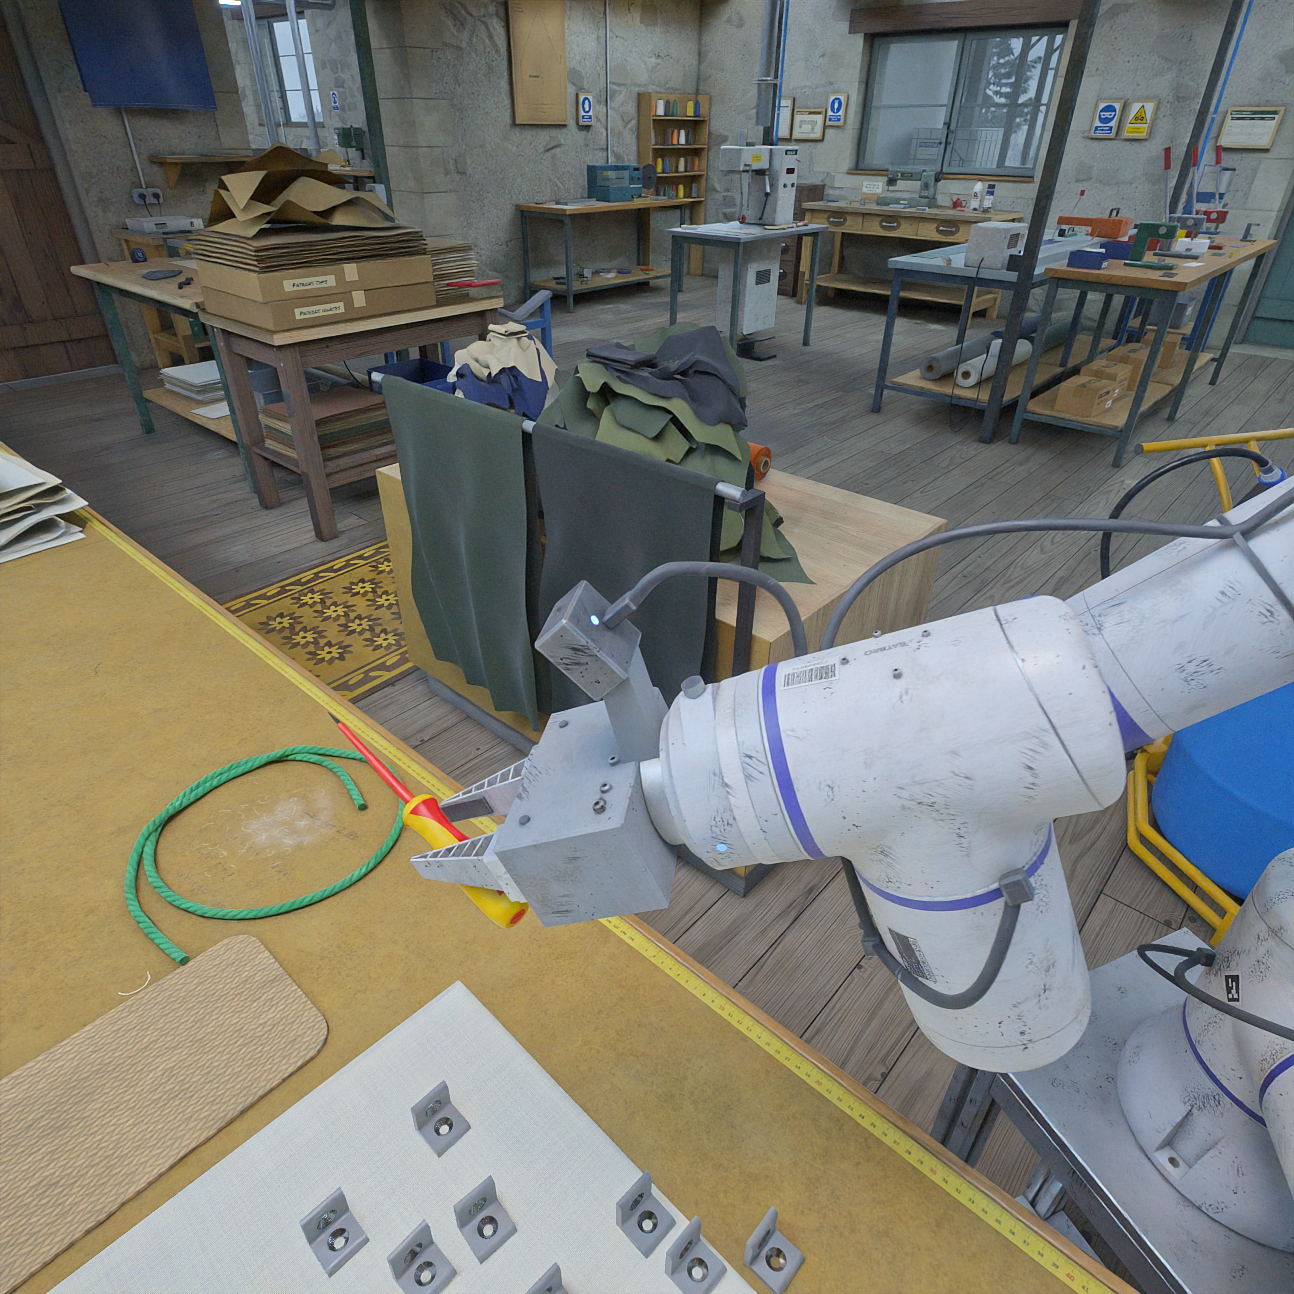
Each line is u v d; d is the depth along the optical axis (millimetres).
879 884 401
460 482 1753
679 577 1416
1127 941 1763
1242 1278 633
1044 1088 758
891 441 4554
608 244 8482
